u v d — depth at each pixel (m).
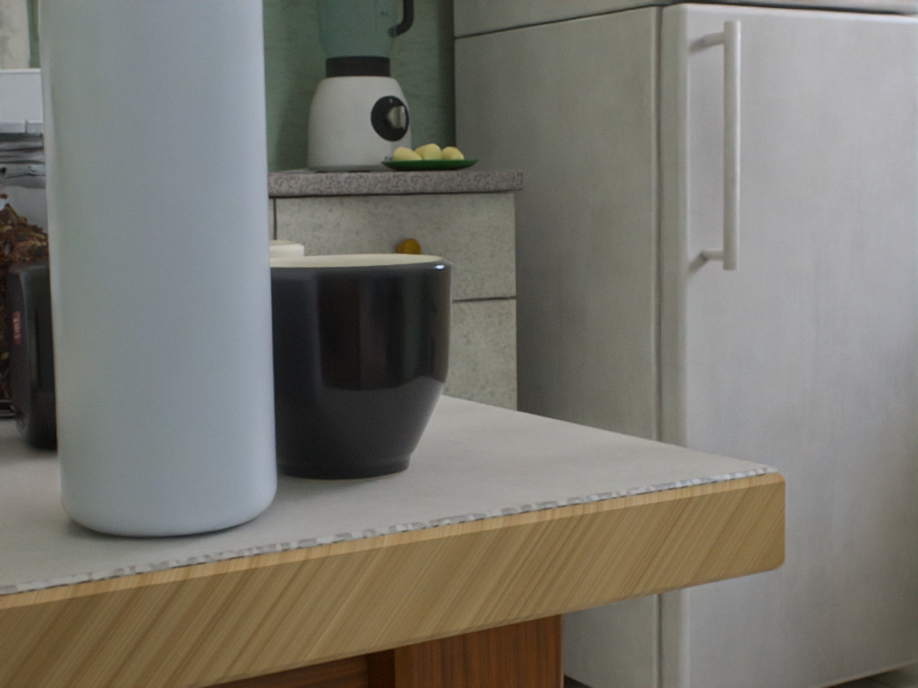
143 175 0.319
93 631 0.303
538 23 2.366
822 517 2.294
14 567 0.310
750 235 2.169
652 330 2.174
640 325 2.196
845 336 2.288
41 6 0.327
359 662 0.407
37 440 0.441
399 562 0.339
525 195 2.423
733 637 2.217
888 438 2.357
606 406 2.279
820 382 2.268
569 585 0.365
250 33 0.331
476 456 0.425
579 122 2.286
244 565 0.320
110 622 0.304
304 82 2.511
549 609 0.363
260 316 0.339
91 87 0.318
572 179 2.312
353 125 2.312
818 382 2.266
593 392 2.305
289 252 0.510
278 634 0.325
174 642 0.312
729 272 2.153
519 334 2.466
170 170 0.320
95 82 0.318
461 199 2.185
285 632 0.325
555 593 0.363
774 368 2.215
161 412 0.324
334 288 0.373
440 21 2.640
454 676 0.401
